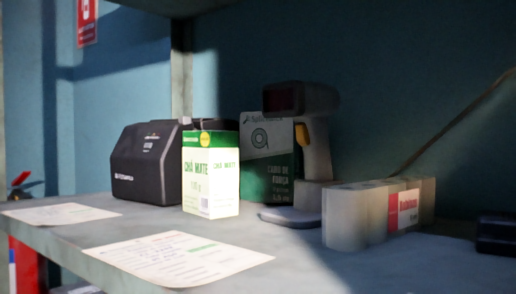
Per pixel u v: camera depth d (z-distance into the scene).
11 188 1.081
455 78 0.511
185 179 0.541
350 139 0.618
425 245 0.379
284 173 0.591
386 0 0.571
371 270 0.308
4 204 0.599
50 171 1.282
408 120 0.555
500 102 0.476
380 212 0.386
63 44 1.299
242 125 0.639
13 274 1.045
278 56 0.713
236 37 0.785
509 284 0.276
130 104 1.074
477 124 0.495
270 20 0.723
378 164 0.588
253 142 0.626
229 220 0.490
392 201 0.398
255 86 0.754
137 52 1.040
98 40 1.191
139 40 1.032
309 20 0.664
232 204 0.513
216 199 0.496
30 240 0.465
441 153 0.526
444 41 0.519
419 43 0.541
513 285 0.274
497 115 0.479
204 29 0.851
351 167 0.618
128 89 1.079
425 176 0.490
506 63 0.470
